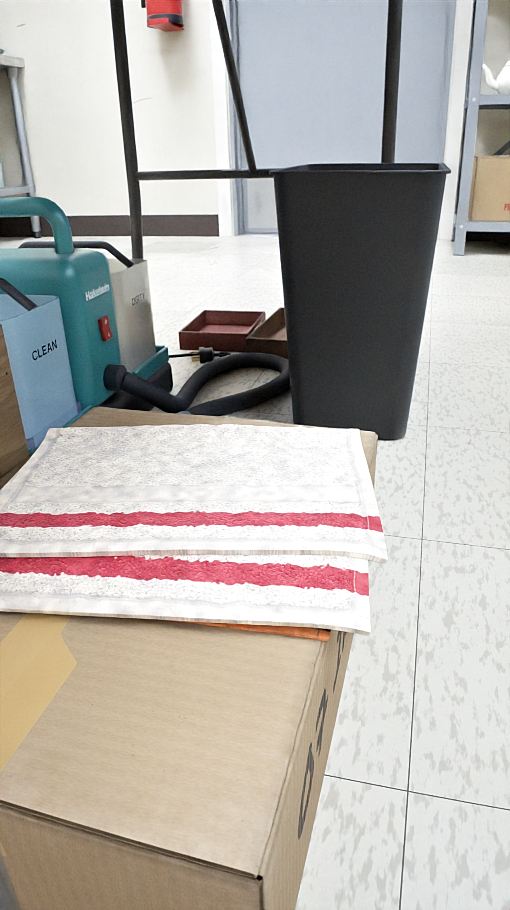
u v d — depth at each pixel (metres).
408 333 0.800
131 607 0.346
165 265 2.217
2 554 0.374
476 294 1.704
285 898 0.294
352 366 0.840
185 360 1.237
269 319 1.343
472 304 1.602
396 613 0.566
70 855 0.258
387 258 0.757
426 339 1.328
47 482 0.445
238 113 1.036
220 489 0.430
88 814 0.247
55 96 2.765
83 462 0.472
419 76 2.444
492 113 2.377
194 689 0.306
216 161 2.713
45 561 0.374
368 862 0.366
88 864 0.257
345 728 0.455
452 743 0.440
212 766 0.267
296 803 0.294
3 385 0.605
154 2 2.344
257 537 0.377
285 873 0.284
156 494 0.425
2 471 0.615
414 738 0.445
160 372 1.016
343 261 0.771
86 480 0.447
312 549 0.366
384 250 0.753
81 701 0.300
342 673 0.463
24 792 0.256
